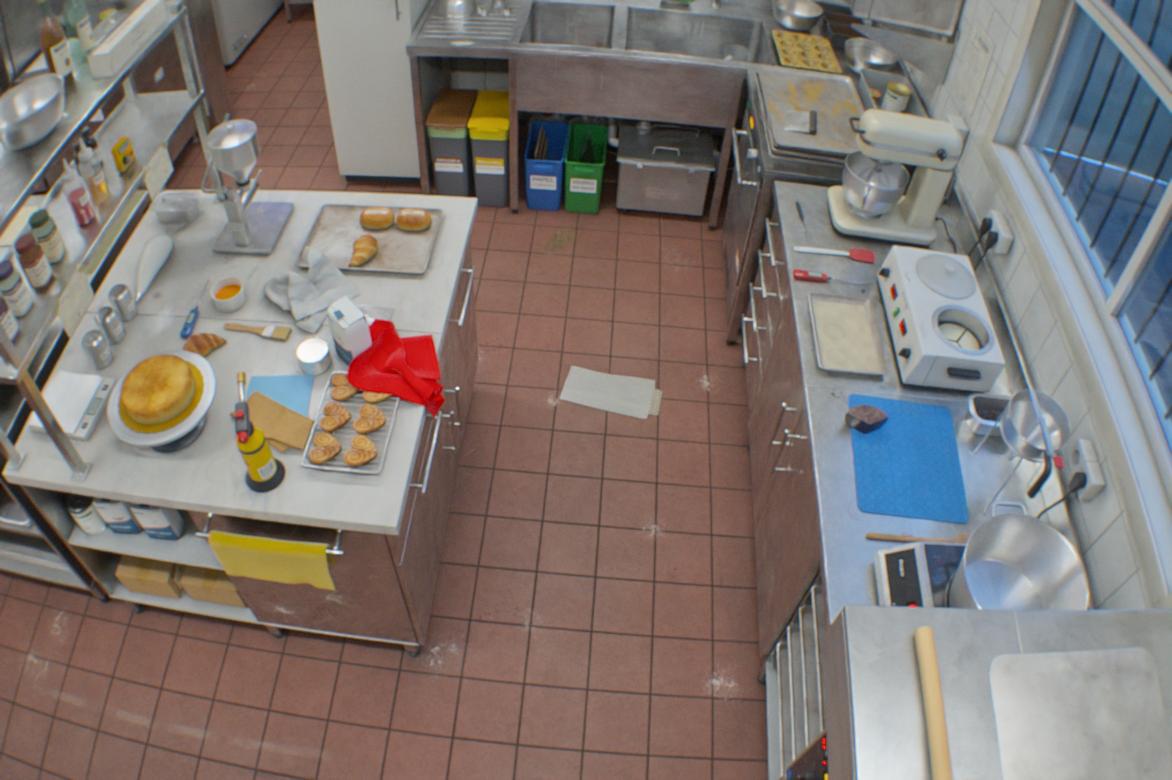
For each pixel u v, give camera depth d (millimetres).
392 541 1949
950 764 855
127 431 1825
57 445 1773
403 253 2413
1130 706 918
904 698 939
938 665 966
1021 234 2201
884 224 2545
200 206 2545
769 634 2374
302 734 2392
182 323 2212
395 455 1969
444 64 3984
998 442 2074
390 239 2451
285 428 1968
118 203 1915
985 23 2383
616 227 3926
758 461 2783
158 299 2270
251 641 2570
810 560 2028
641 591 2764
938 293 2221
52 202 1928
